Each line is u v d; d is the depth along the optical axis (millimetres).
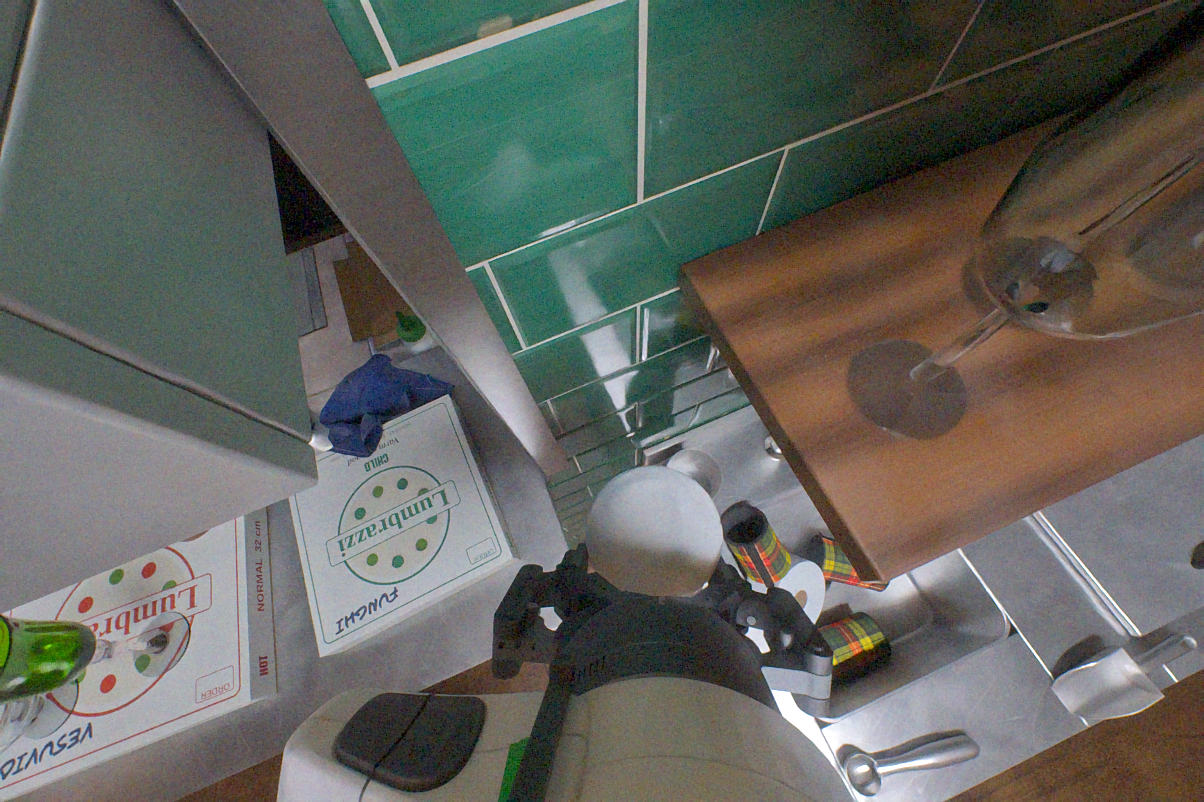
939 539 230
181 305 85
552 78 177
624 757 77
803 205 317
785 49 206
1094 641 632
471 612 567
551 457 575
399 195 192
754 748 80
